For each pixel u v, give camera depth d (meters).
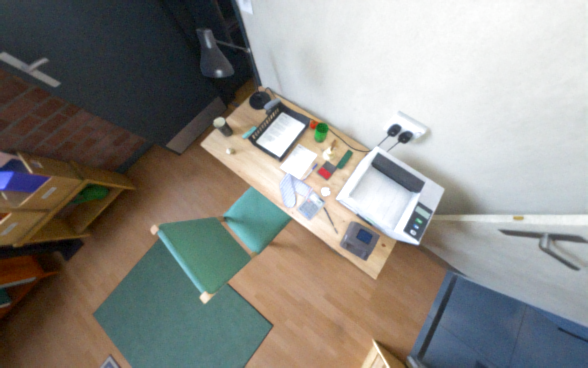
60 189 1.011
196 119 1.501
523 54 0.257
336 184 0.728
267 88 0.917
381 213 0.544
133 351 1.119
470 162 0.493
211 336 1.148
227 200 1.460
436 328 1.145
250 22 0.577
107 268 1.297
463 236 0.667
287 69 0.678
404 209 0.546
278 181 0.736
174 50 1.023
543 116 0.302
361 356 1.105
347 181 0.702
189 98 1.317
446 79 0.359
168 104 1.204
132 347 1.127
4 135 0.854
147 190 1.500
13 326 1.170
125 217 1.425
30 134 0.932
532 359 1.070
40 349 1.125
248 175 0.747
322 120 0.851
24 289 1.122
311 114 0.868
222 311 1.198
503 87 0.307
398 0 0.301
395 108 0.513
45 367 1.091
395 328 1.152
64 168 1.060
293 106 0.858
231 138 0.806
